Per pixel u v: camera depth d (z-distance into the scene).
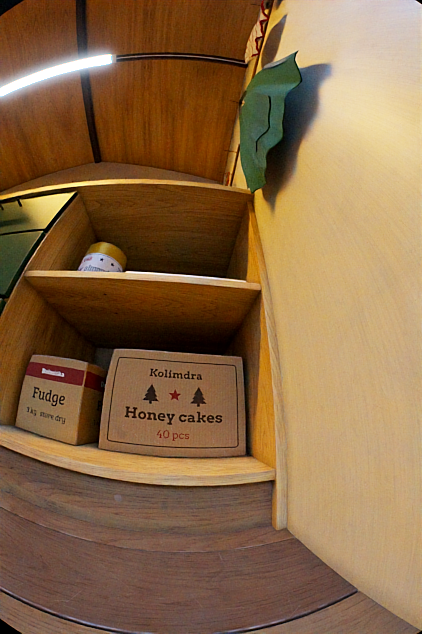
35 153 1.284
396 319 0.132
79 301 0.473
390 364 0.133
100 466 0.232
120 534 0.180
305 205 0.286
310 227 0.275
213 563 0.142
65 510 0.186
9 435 0.223
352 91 0.128
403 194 0.113
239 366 0.495
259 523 0.232
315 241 0.263
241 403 0.451
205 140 1.402
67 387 0.369
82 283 0.404
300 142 0.280
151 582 0.098
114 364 0.435
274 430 0.302
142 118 1.290
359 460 0.141
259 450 0.351
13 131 0.930
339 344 0.206
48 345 0.481
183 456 0.370
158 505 0.229
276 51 0.306
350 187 0.179
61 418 0.335
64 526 0.154
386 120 0.103
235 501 0.249
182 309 0.518
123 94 1.075
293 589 0.086
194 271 0.950
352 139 0.157
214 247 0.812
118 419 0.379
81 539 0.142
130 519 0.208
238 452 0.394
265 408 0.354
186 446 0.383
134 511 0.216
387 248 0.140
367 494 0.116
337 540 0.121
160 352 0.472
